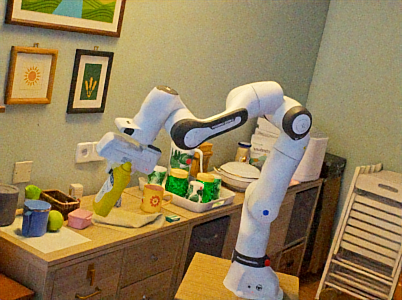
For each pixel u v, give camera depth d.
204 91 3.144
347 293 3.758
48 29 2.168
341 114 4.172
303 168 3.501
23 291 1.892
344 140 4.175
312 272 4.098
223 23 3.111
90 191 2.613
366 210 3.752
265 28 3.495
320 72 4.228
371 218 3.733
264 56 3.581
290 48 3.840
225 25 3.132
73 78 2.326
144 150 1.907
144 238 2.300
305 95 4.249
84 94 2.403
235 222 2.924
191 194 2.649
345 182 4.194
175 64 2.866
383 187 3.764
